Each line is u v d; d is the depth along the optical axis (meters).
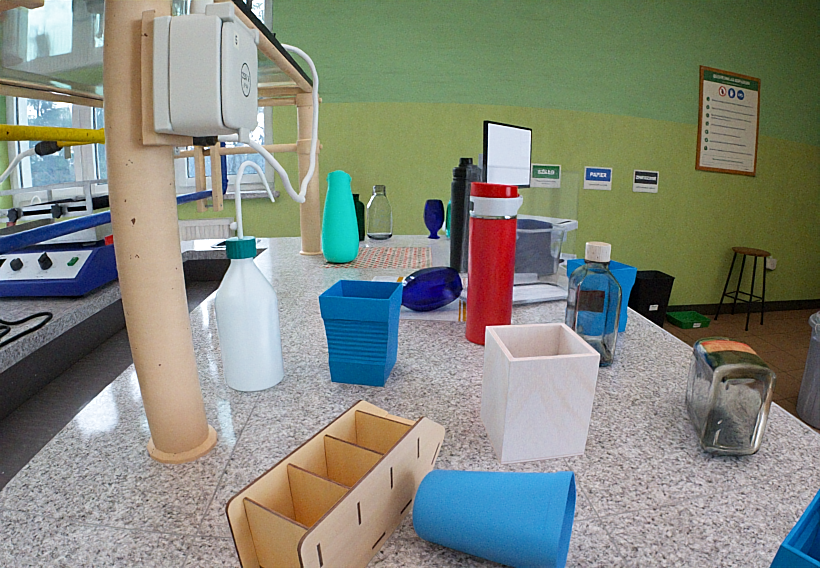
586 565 0.269
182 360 0.362
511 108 2.915
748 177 3.188
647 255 3.282
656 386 0.514
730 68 2.939
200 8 0.293
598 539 0.291
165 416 0.359
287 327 0.710
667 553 0.270
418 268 1.106
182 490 0.333
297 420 0.450
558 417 0.378
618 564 0.267
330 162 2.909
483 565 0.275
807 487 0.309
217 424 0.434
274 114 2.790
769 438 0.388
